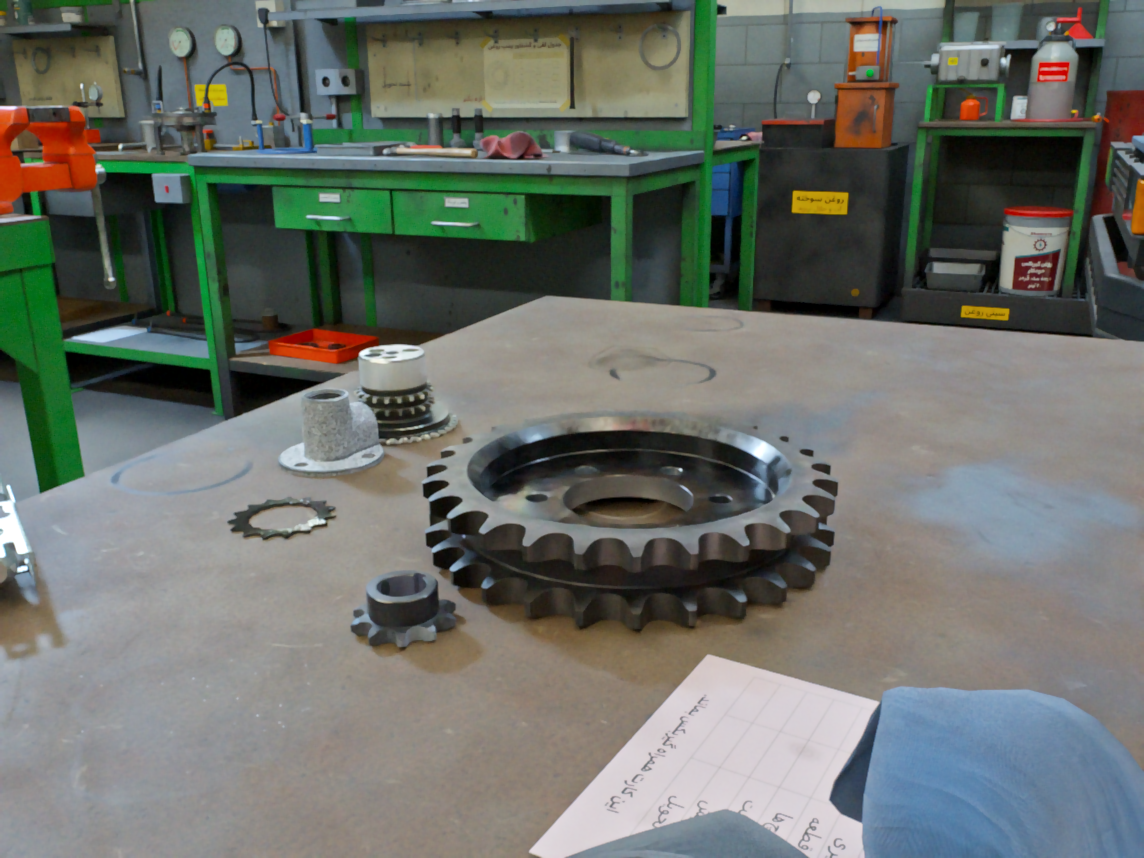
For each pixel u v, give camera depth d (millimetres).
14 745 401
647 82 3151
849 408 822
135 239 4272
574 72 3239
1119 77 4827
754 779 375
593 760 388
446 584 530
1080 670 446
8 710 424
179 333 3817
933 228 5360
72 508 633
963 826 241
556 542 487
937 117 5142
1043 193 5099
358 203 3011
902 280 5499
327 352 3327
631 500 638
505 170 2765
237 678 446
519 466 631
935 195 5270
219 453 730
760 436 619
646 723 409
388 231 2995
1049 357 975
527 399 854
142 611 505
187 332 3888
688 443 647
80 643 476
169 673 450
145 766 387
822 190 4875
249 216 3988
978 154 5171
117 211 3653
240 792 372
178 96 3916
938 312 4760
